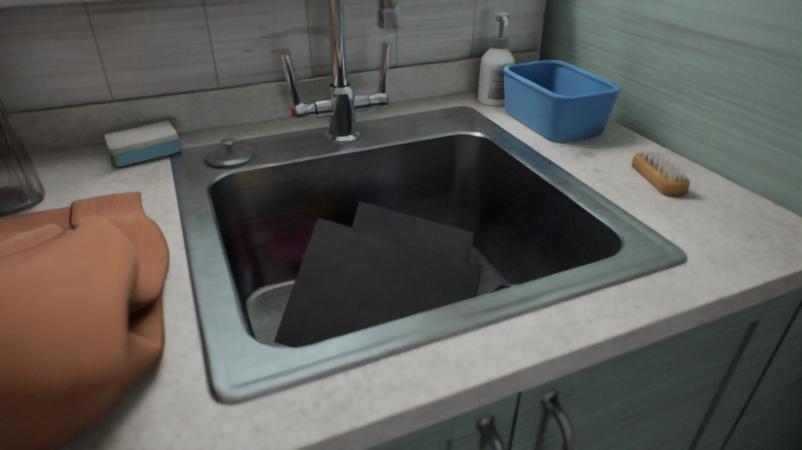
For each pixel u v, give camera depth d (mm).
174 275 545
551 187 716
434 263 710
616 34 863
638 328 488
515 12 979
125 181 710
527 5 981
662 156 726
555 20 988
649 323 492
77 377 345
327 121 888
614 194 691
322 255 695
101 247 445
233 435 390
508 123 887
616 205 660
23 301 375
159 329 472
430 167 861
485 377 437
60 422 345
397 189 855
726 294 527
